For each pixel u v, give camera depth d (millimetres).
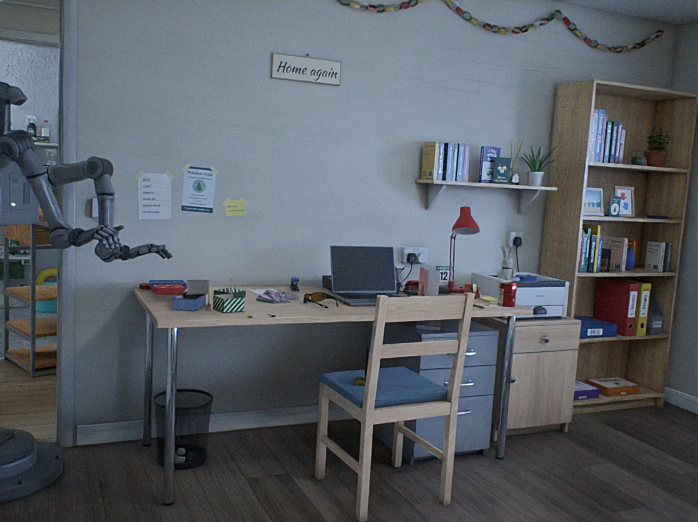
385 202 3642
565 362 3614
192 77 3158
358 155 3543
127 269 3155
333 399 2811
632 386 4161
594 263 3908
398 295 3237
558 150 3946
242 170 3309
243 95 3263
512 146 3919
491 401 3272
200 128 3203
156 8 3056
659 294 4247
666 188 4202
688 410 4193
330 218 3527
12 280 6155
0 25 4209
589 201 3928
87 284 3094
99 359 3159
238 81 3245
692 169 4194
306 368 3585
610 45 4106
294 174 3418
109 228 2373
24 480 2684
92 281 3101
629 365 4462
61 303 3061
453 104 3728
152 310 2668
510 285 3186
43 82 6044
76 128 2990
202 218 3263
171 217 3200
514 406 3515
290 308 2867
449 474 2770
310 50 3366
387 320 2503
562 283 3598
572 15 3966
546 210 4039
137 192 3128
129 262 3155
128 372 3219
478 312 3054
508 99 3866
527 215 4026
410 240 3733
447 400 2751
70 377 3104
